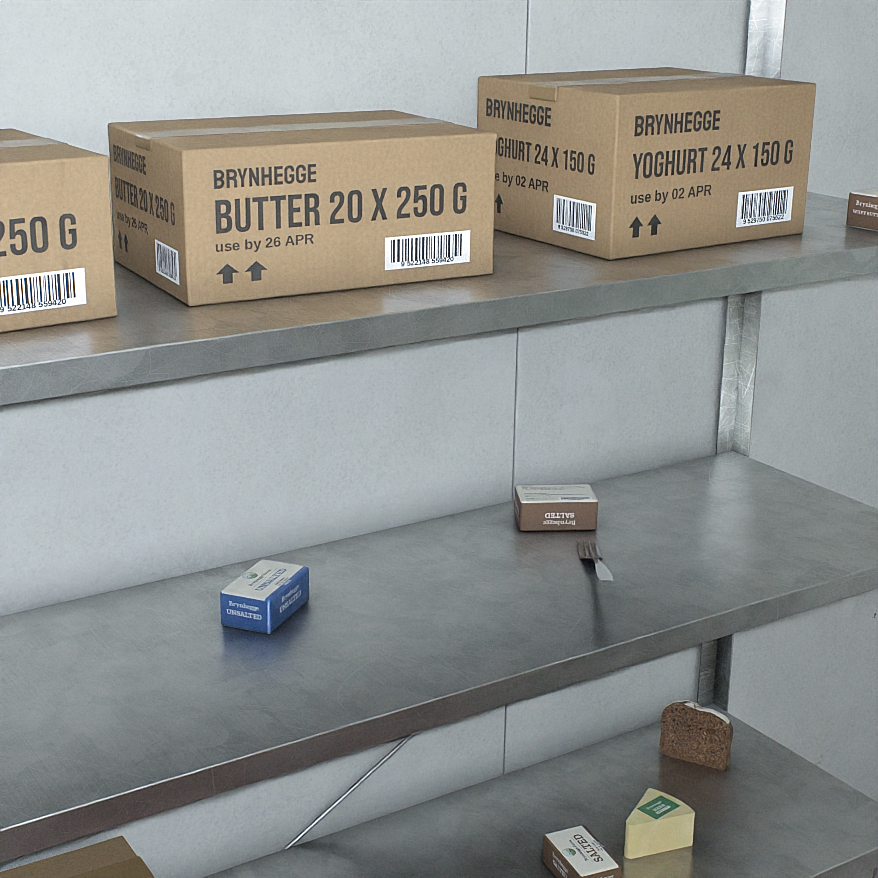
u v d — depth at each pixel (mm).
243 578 1661
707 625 1685
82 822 1306
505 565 1811
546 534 1907
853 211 1765
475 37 1804
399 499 1929
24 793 1317
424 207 1436
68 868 1719
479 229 1475
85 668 1542
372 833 2006
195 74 1623
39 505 1659
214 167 1324
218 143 1348
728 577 1787
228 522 1798
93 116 1574
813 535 1917
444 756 2093
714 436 2217
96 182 1267
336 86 1720
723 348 2177
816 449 2350
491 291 1426
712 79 1701
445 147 1430
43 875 1705
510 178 1681
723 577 1786
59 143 1329
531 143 1638
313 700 1485
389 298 1392
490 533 1908
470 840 1994
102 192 1273
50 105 1546
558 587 1752
